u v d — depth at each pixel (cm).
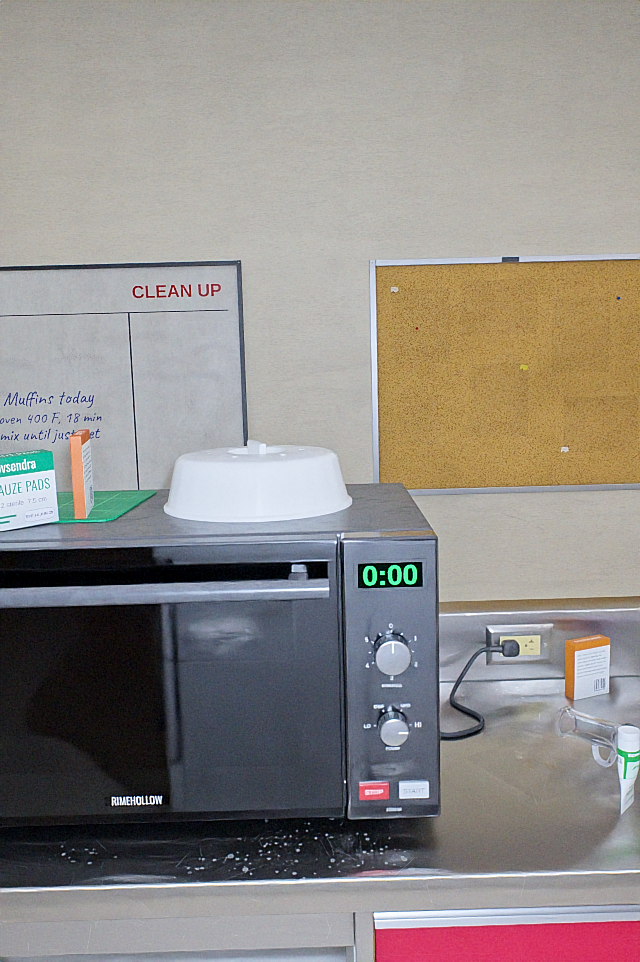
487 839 101.7
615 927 98.4
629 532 336.8
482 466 331.4
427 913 99.5
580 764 119.4
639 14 310.7
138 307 321.7
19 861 99.8
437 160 316.9
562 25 311.0
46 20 308.9
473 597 339.7
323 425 329.8
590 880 95.1
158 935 98.8
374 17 309.9
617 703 139.3
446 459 330.9
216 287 321.0
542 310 323.5
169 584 93.4
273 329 324.7
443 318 323.5
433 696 100.2
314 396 328.3
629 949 98.8
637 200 319.6
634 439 330.6
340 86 313.0
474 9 309.9
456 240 320.9
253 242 320.2
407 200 318.7
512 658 149.3
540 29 311.1
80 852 101.3
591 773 116.8
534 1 309.7
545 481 332.4
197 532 102.5
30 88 312.0
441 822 105.6
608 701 140.2
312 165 316.7
